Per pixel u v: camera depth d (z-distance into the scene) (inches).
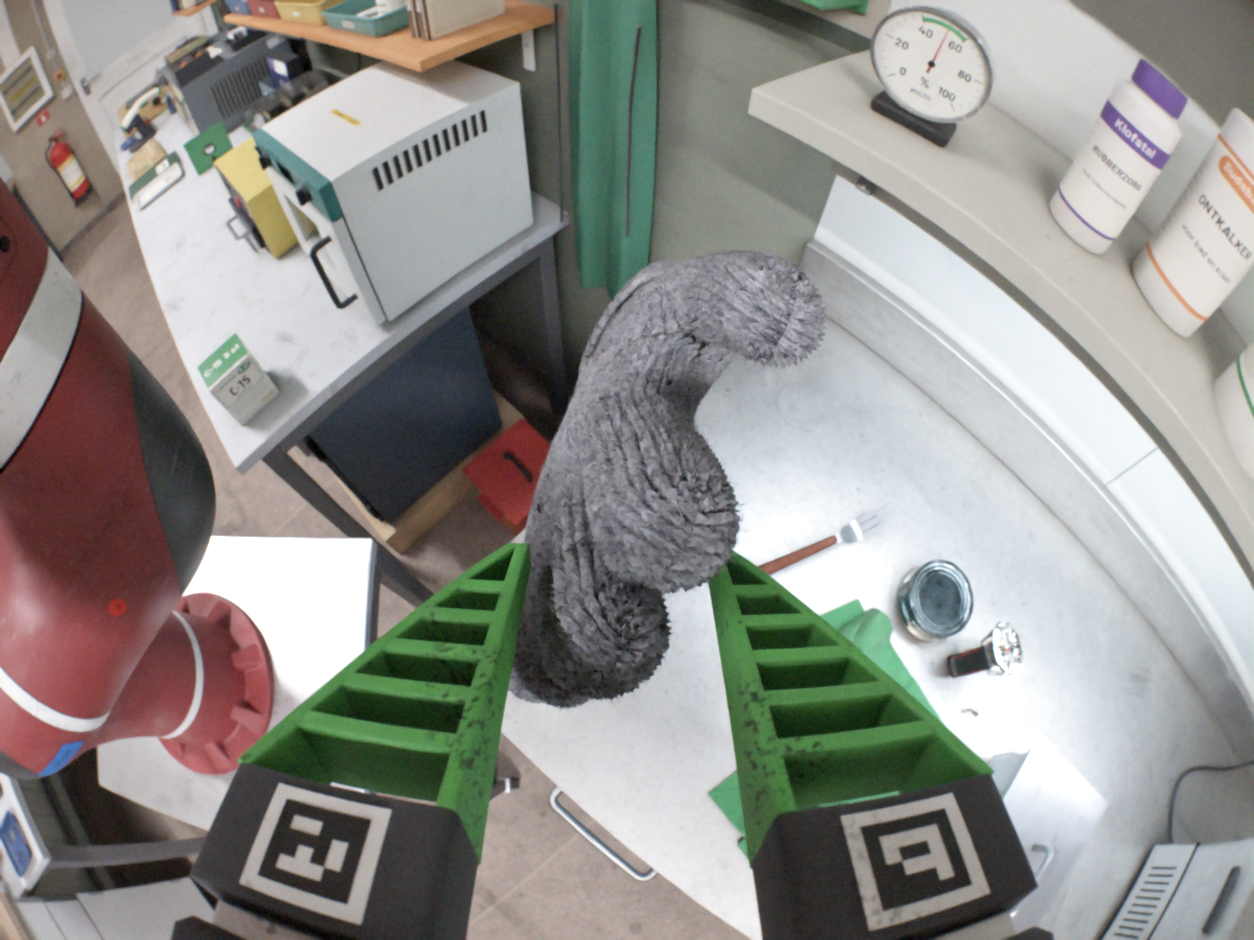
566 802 47.76
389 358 35.54
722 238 30.74
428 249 32.27
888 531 22.93
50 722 5.99
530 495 50.12
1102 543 21.44
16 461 4.77
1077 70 10.33
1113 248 10.79
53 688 6.12
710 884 16.69
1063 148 13.02
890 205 12.77
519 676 5.48
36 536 5.83
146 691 12.52
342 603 20.51
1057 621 20.98
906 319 24.07
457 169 29.32
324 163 24.14
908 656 20.55
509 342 67.08
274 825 2.09
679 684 20.13
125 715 11.29
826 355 26.87
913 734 2.87
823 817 2.39
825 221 24.50
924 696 19.71
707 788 18.41
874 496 23.63
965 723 19.18
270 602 20.28
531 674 5.31
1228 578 14.97
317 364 33.03
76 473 6.05
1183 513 16.59
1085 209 9.58
